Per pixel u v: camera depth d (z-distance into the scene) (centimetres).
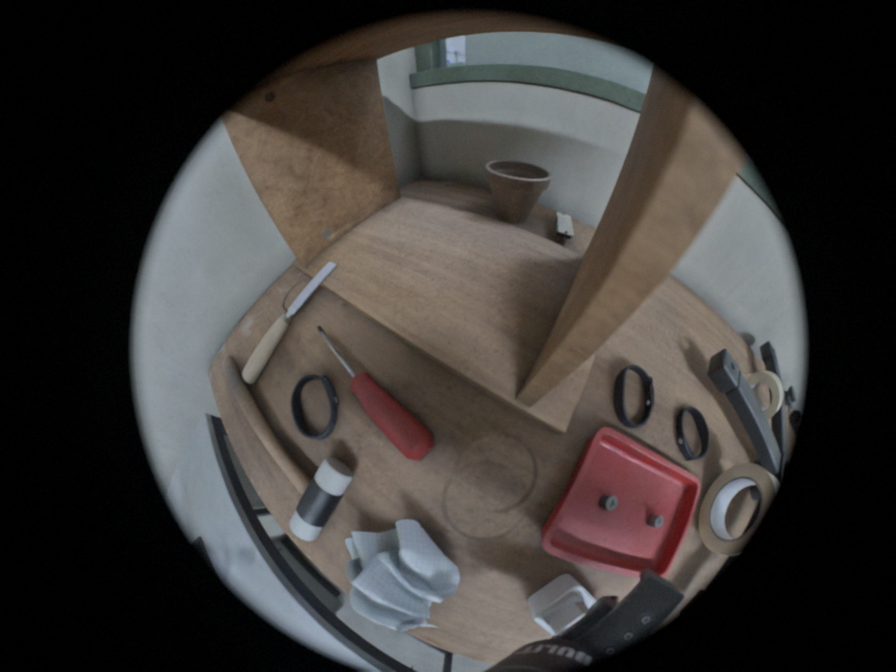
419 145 40.5
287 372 22.0
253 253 24.3
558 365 11.2
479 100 25.3
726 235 17.8
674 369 22.1
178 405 16.0
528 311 24.0
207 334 20.9
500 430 19.7
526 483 17.3
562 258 28.6
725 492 10.8
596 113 18.4
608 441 17.9
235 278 23.0
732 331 25.6
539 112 23.3
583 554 12.5
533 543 14.4
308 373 22.1
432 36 7.5
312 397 20.7
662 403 20.1
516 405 19.2
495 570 13.2
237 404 19.4
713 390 20.1
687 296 29.0
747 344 24.1
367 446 18.7
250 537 11.8
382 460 18.1
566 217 32.7
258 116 7.6
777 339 16.5
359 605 8.1
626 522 14.0
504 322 23.3
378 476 17.4
